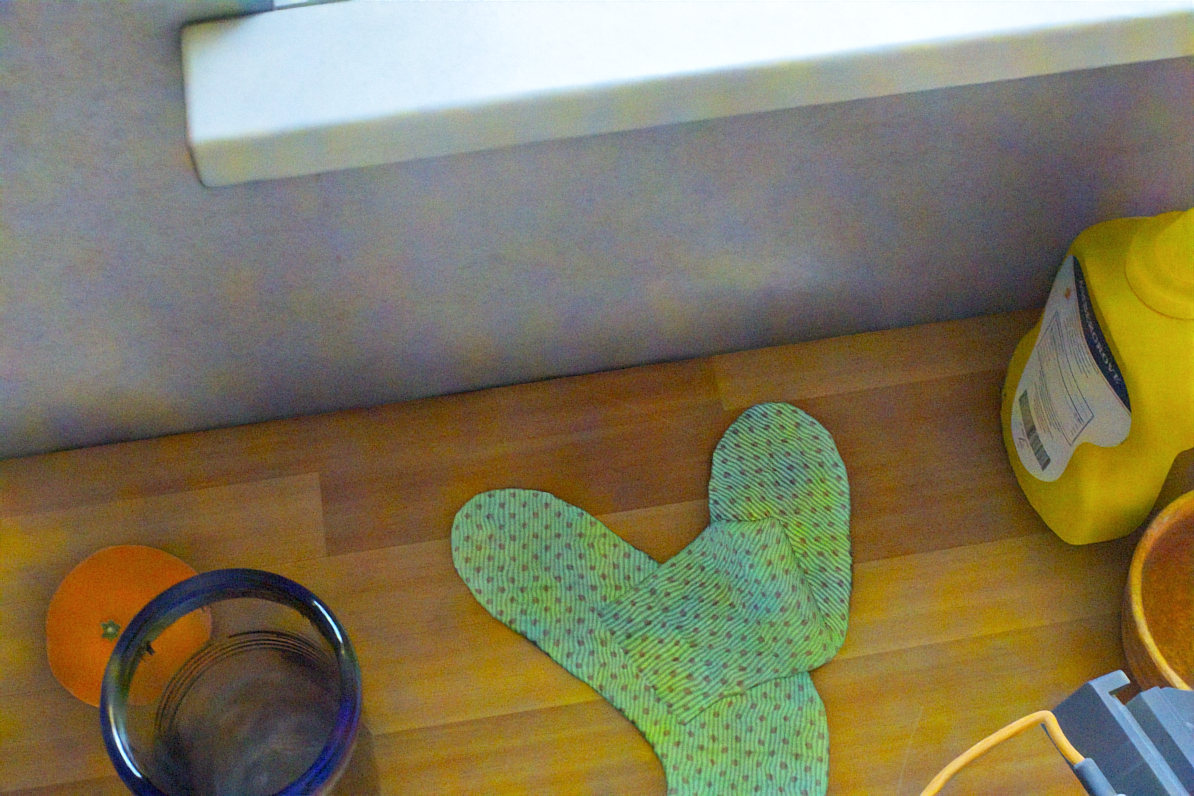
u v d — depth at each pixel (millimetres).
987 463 730
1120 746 511
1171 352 587
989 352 756
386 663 688
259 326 671
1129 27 502
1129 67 608
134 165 562
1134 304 587
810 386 748
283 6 504
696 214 650
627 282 689
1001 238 708
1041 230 707
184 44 497
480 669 687
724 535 680
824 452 729
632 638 687
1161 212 711
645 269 682
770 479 722
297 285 648
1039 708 678
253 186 584
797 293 722
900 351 757
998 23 498
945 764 667
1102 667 686
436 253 644
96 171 561
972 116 620
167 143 554
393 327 690
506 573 704
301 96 486
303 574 707
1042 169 663
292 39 496
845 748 670
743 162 623
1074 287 634
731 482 722
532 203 624
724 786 660
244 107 485
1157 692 523
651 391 748
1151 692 520
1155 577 690
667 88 492
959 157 644
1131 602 644
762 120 600
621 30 497
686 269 687
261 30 498
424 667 687
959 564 708
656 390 748
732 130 603
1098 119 636
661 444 735
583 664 685
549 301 692
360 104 485
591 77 489
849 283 721
